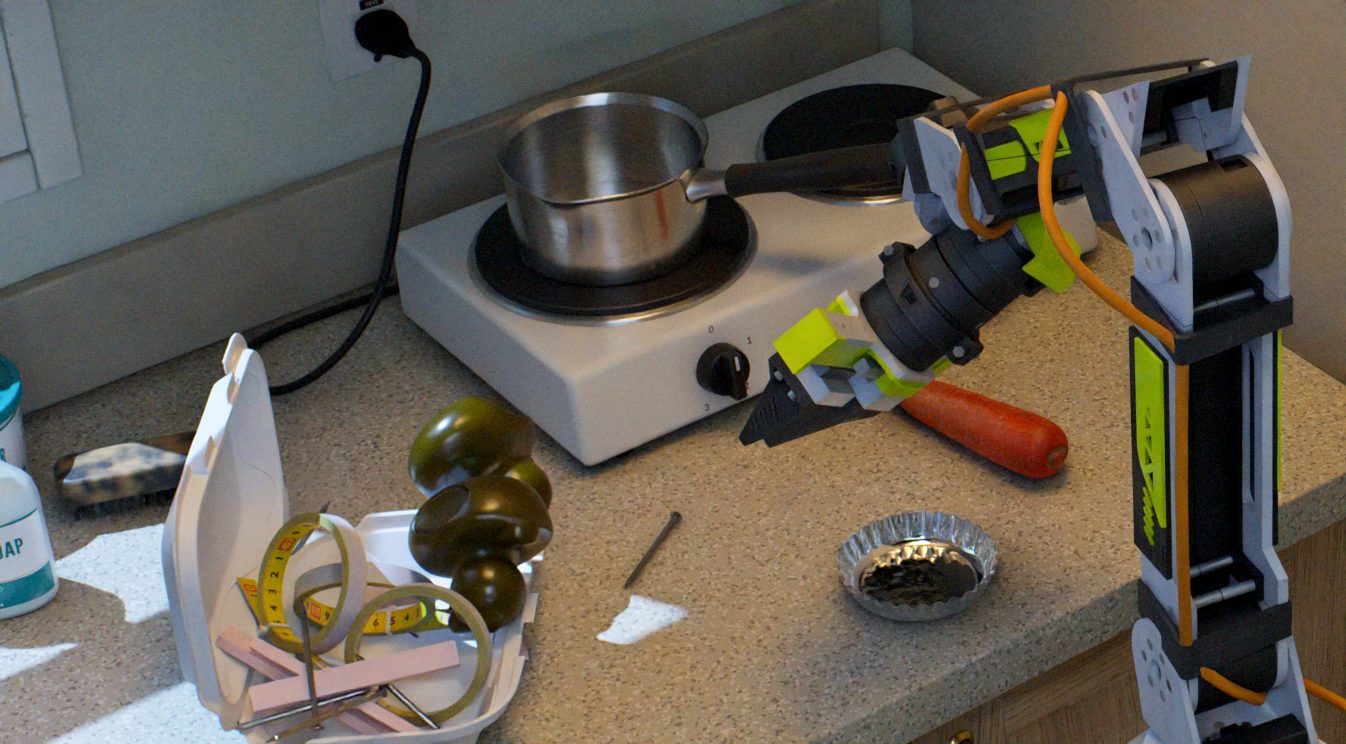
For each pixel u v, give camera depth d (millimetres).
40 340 2241
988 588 2121
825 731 2005
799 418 1929
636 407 2213
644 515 2178
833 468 2225
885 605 2078
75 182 2229
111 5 2193
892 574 2129
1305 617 2337
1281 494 2209
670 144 2321
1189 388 1741
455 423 2049
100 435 2241
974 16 2582
